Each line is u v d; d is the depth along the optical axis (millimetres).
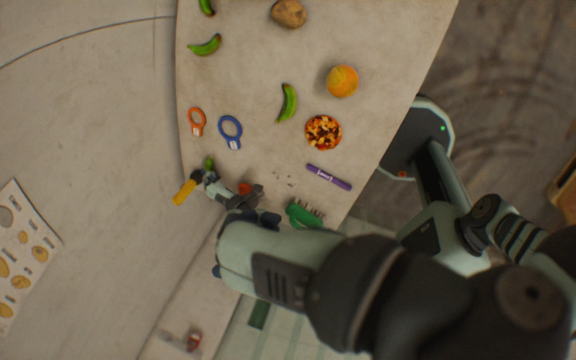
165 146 608
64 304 279
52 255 253
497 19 640
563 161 879
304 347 1019
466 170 1294
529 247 197
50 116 207
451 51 881
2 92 93
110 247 459
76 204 320
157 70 442
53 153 235
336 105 452
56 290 259
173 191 743
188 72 481
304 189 634
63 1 125
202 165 689
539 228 193
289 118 489
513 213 286
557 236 56
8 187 141
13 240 152
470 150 1196
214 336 862
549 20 436
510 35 656
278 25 369
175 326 834
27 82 136
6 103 108
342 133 491
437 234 483
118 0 228
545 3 385
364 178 553
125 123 411
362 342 71
